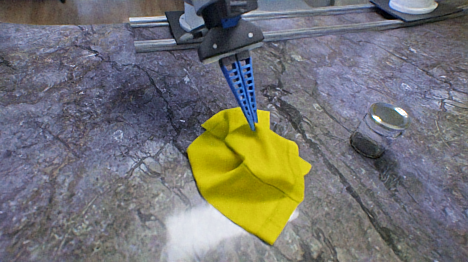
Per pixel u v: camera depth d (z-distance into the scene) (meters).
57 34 0.681
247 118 0.428
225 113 0.525
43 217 0.367
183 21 0.720
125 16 2.483
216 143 0.460
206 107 0.549
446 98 0.643
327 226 0.396
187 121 0.516
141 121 0.505
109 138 0.470
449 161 0.508
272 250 0.364
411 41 0.836
